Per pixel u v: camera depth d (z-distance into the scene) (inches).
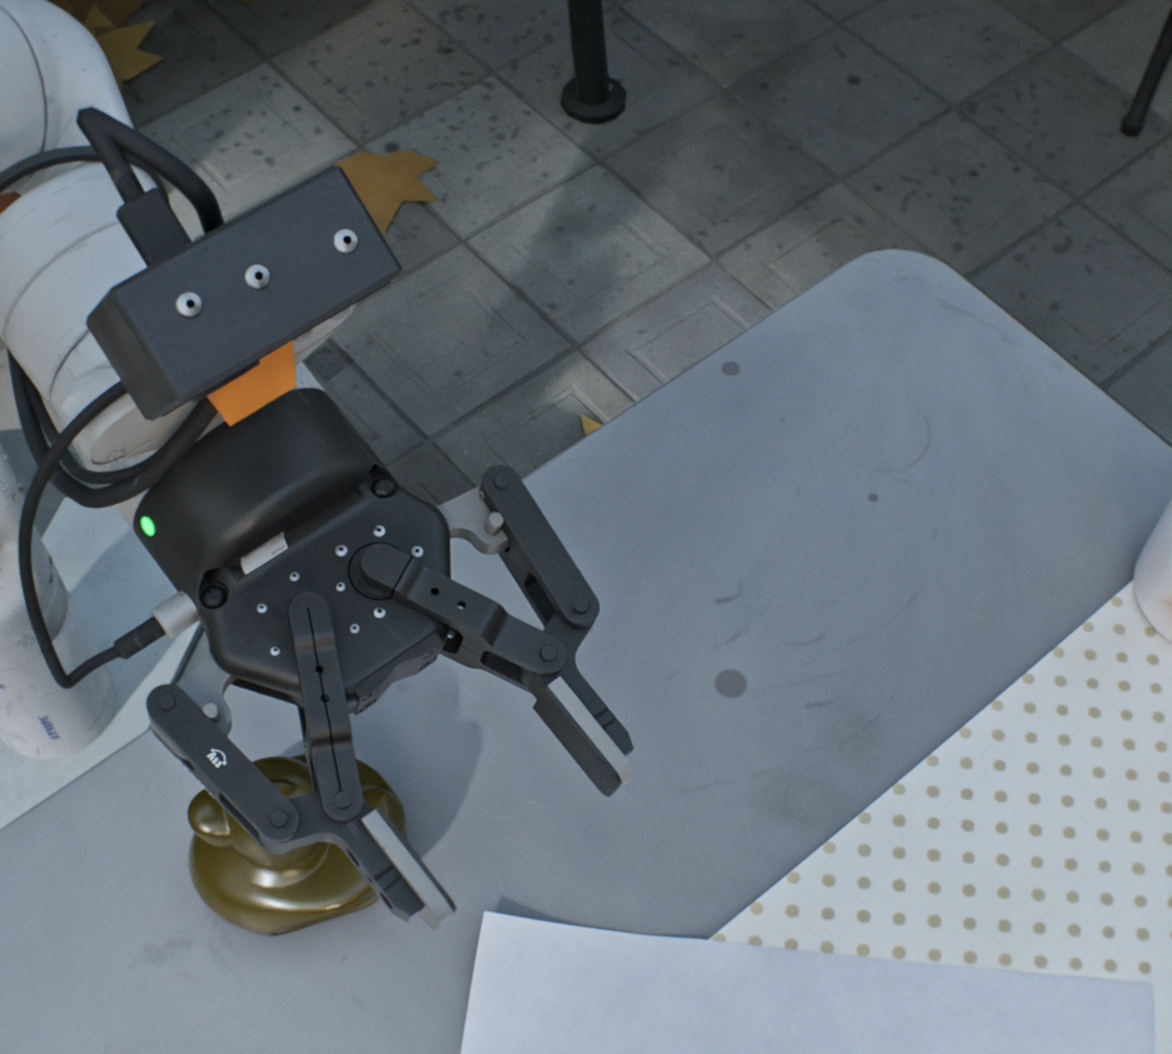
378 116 77.36
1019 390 32.59
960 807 27.68
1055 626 29.70
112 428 17.40
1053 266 72.86
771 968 26.13
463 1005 25.88
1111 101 78.80
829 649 29.41
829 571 30.28
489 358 69.60
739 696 28.89
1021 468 31.57
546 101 78.03
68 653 43.10
